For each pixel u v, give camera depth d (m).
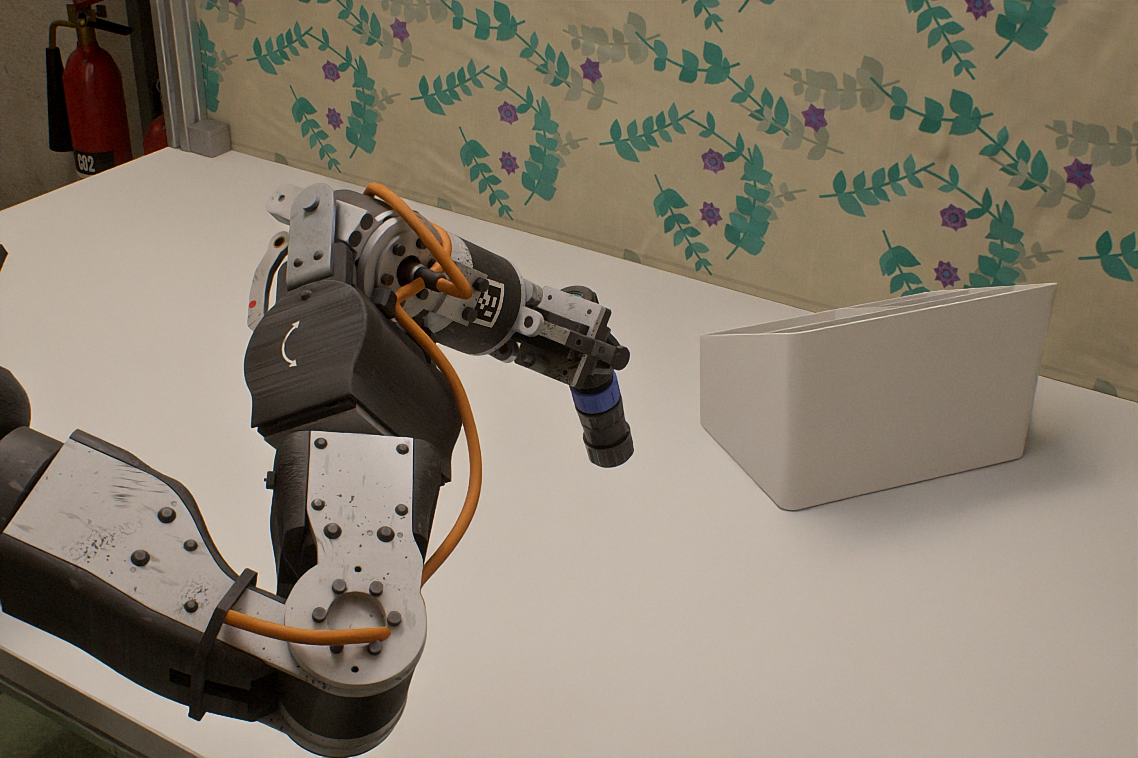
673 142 1.701
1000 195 1.511
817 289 1.669
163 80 2.070
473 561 1.289
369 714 0.670
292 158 2.047
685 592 1.251
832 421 1.319
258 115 2.052
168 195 1.969
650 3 1.650
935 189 1.547
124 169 2.046
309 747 0.700
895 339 1.303
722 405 1.421
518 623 1.217
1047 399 1.518
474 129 1.853
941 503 1.361
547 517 1.344
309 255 0.756
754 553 1.298
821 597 1.245
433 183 1.923
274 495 0.718
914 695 1.143
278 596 0.665
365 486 0.690
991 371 1.360
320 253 0.752
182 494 0.679
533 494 1.375
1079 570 1.276
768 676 1.162
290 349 0.731
